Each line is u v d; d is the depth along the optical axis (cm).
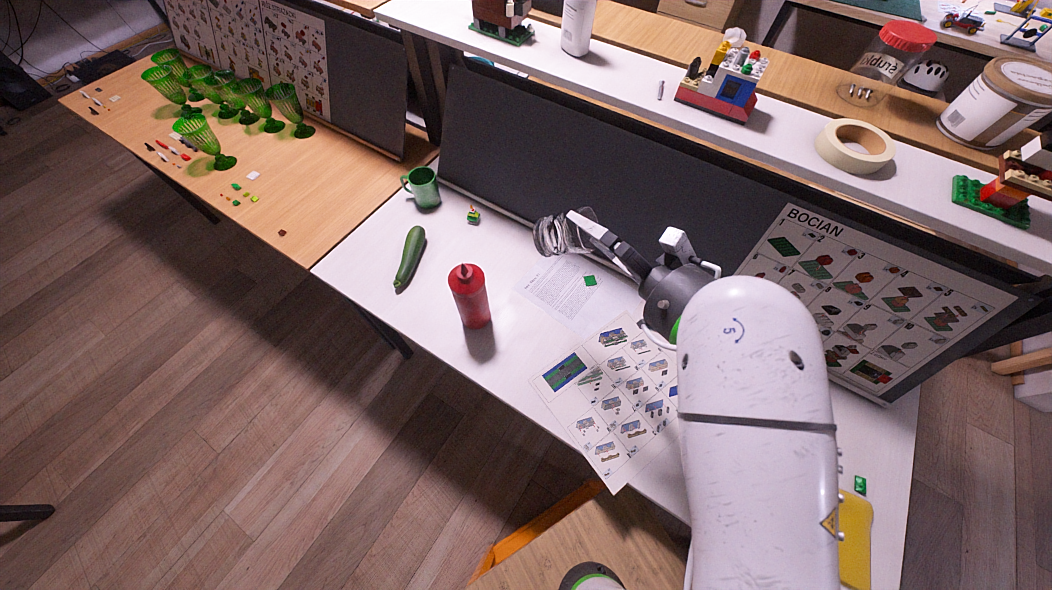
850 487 71.3
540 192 96.8
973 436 146.4
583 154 86.7
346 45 105.9
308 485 136.0
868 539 66.4
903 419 77.8
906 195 50.3
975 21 157.8
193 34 138.7
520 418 148.8
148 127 124.5
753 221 75.6
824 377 23.7
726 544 22.5
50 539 126.2
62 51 264.5
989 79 50.4
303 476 137.5
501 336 86.7
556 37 70.5
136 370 157.2
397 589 120.9
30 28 247.3
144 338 164.6
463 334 86.9
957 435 146.5
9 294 175.4
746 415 23.1
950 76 210.0
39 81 261.4
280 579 121.8
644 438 75.6
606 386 80.9
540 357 84.2
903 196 50.2
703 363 26.0
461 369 82.7
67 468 137.6
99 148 228.9
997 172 53.7
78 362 158.7
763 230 75.4
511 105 89.8
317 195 108.9
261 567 123.4
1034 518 131.8
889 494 70.7
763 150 54.6
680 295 41.4
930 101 61.6
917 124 58.3
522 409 78.4
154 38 297.0
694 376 26.6
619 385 81.0
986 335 65.2
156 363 158.8
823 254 72.1
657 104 60.0
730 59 53.4
